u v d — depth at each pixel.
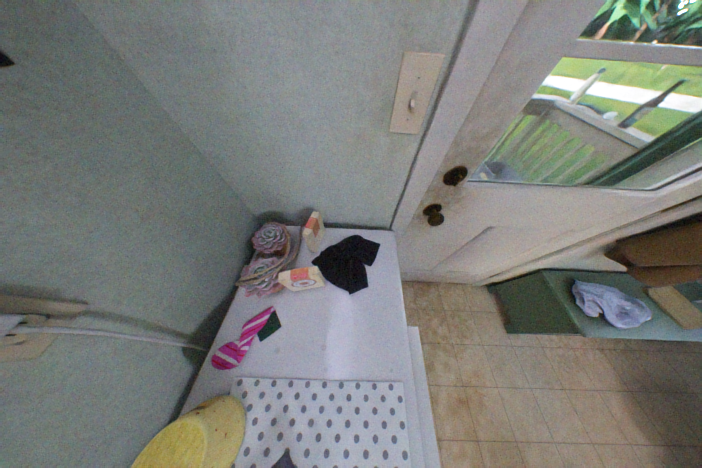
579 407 0.929
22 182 0.182
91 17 0.218
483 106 0.293
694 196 0.459
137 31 0.228
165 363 0.331
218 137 0.353
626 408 0.935
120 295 0.262
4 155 0.172
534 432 0.865
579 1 0.199
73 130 0.213
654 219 0.527
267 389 0.320
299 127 0.330
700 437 0.880
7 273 0.176
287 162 0.401
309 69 0.256
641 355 1.090
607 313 0.748
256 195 0.506
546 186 0.461
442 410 0.899
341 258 0.492
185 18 0.217
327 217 0.594
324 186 0.465
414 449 0.286
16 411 0.184
